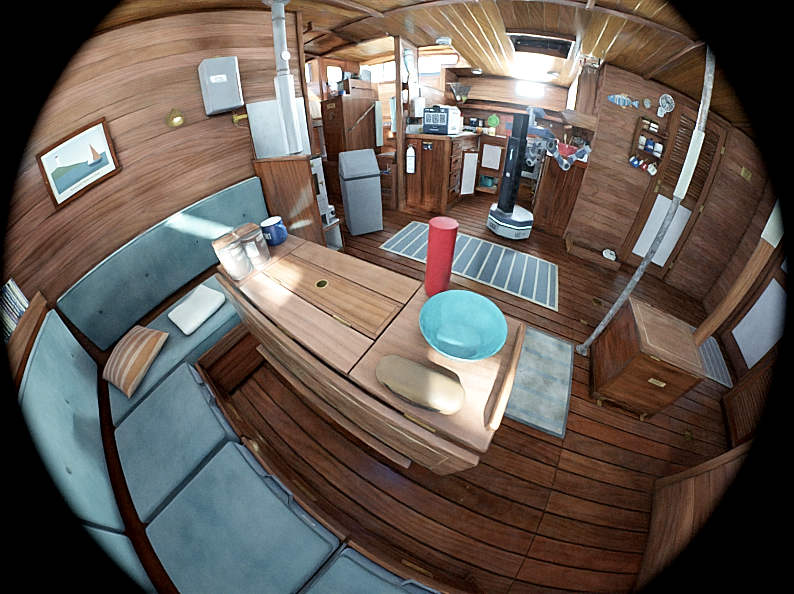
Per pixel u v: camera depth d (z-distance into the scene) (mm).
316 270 650
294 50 1018
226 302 978
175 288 1006
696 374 440
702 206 941
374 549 369
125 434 394
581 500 535
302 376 642
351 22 1186
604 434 738
